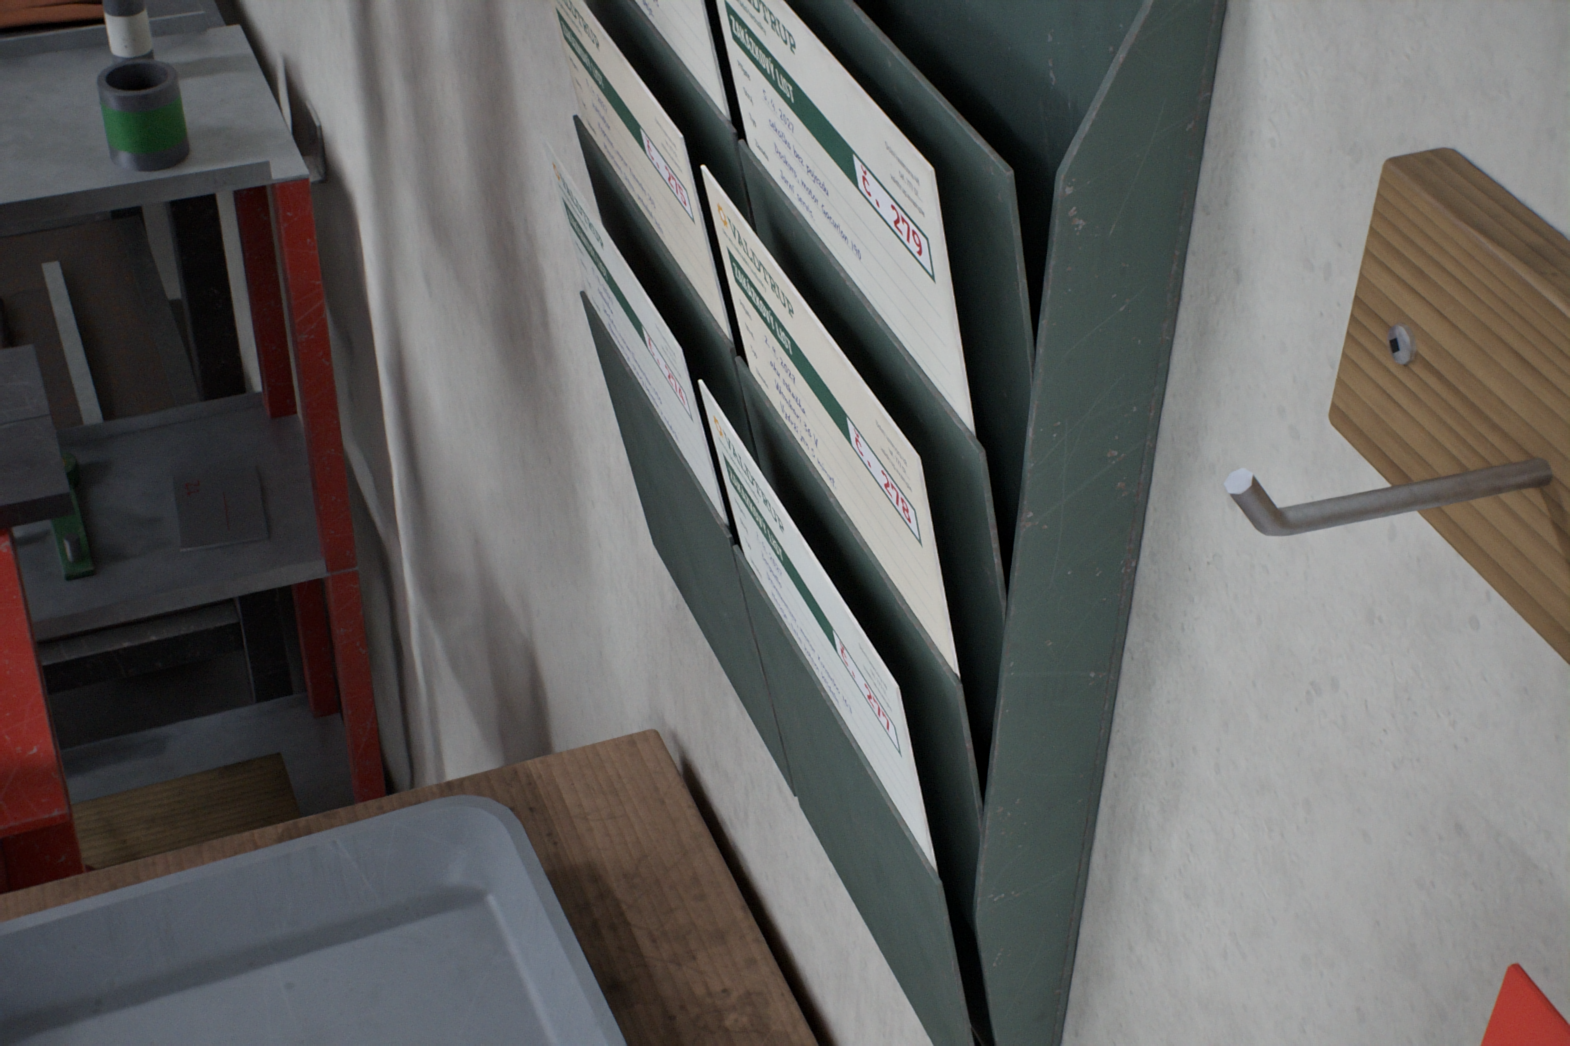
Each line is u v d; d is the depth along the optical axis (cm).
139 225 277.2
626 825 99.8
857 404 56.3
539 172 107.1
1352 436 43.5
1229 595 52.8
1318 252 46.1
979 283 52.9
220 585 176.2
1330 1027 52.8
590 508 112.5
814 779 76.4
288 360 192.7
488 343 127.3
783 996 92.5
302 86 172.2
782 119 58.9
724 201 62.0
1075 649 57.8
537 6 100.7
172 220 191.3
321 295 164.1
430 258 138.2
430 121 129.0
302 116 175.7
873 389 60.2
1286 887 53.3
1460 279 39.2
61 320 256.6
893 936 73.3
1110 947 63.8
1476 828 45.3
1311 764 50.9
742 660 82.0
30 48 170.0
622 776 102.2
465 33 115.5
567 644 125.1
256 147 160.4
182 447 192.0
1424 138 41.9
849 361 61.6
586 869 97.6
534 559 128.5
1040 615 56.5
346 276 172.4
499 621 143.3
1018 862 62.3
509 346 122.2
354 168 157.7
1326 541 48.2
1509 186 39.9
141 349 256.1
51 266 265.5
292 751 214.5
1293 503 49.2
